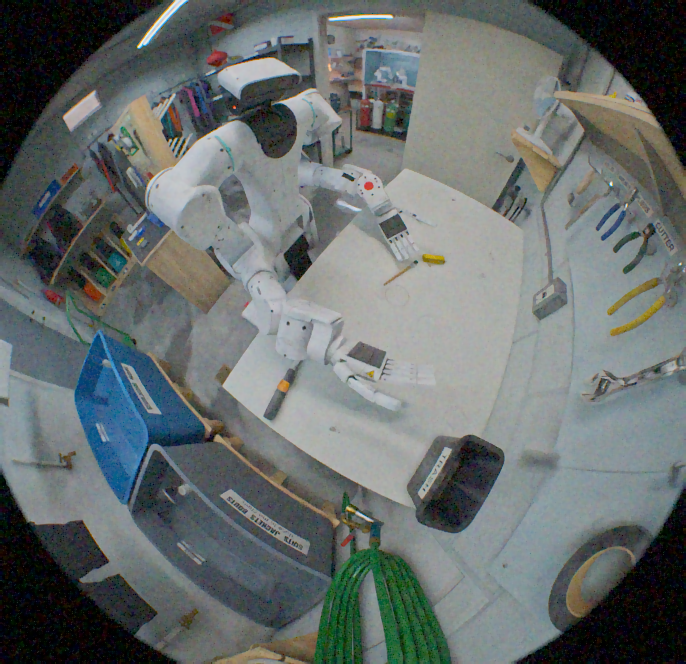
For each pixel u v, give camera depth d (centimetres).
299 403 50.4
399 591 18.1
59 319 74.9
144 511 46.9
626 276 14.0
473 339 55.8
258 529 51.8
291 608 32.8
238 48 68.0
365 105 233.7
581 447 15.0
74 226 77.0
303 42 67.3
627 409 9.2
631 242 11.8
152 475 54.4
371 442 47.0
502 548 15.8
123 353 84.5
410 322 57.7
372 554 31.0
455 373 52.5
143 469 49.8
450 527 26.6
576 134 24.6
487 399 49.6
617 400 11.8
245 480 81.2
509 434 36.5
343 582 31.0
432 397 50.5
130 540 26.0
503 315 58.6
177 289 118.4
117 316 159.6
